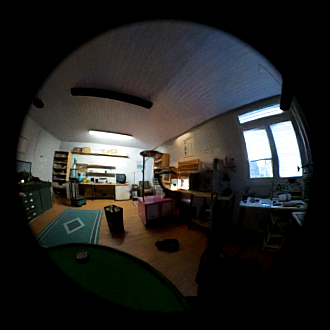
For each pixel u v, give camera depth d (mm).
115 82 746
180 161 2766
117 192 3095
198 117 1732
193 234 1246
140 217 1744
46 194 726
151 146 4044
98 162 3181
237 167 1281
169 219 1847
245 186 1106
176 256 755
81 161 2691
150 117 1818
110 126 2000
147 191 3673
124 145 3740
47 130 937
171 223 1726
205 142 1967
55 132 1272
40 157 847
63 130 1405
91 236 820
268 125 658
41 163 915
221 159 1597
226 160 1431
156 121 1999
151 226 1579
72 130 1619
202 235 1170
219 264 277
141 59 469
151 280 104
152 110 1566
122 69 560
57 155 1750
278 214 391
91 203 2226
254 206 633
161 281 102
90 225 1102
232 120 1307
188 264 588
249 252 406
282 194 391
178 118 1852
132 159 4154
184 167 2583
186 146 2551
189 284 291
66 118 1033
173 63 551
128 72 633
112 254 182
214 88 849
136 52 357
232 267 200
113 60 381
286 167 426
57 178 1700
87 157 2873
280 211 385
